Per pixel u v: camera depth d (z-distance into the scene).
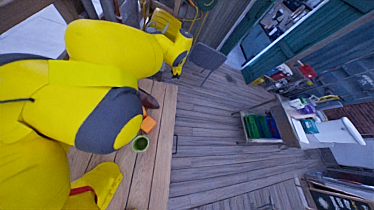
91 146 0.103
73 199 0.211
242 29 1.482
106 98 0.115
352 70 2.191
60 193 0.132
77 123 0.098
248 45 3.231
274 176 1.692
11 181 0.077
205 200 1.090
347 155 2.398
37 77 0.098
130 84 0.148
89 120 0.099
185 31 0.381
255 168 1.584
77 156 0.443
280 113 1.145
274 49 1.981
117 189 0.455
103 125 0.104
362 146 2.237
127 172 0.496
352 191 1.522
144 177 0.517
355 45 2.206
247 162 1.565
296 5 2.491
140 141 0.576
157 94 0.754
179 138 1.265
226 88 2.148
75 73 0.108
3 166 0.075
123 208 0.437
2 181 0.073
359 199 1.276
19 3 0.224
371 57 1.993
